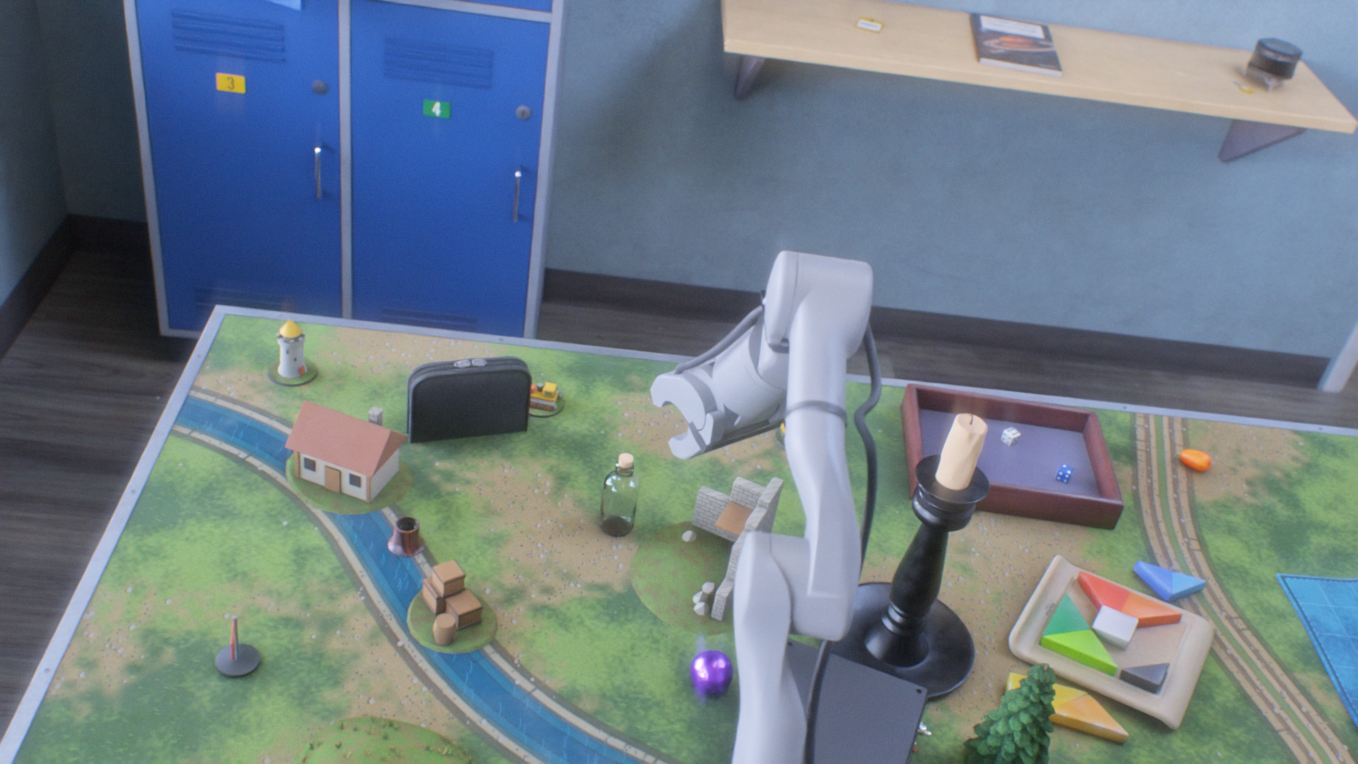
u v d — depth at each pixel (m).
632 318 3.461
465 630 1.358
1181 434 1.820
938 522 1.294
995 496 1.614
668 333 3.430
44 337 3.060
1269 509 1.715
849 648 1.415
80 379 2.963
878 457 1.685
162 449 1.511
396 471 1.528
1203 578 1.590
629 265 3.407
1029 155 3.237
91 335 3.090
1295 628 1.543
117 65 3.069
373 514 1.477
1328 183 3.294
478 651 1.344
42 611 2.439
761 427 1.224
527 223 2.810
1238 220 3.353
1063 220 3.346
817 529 0.880
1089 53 2.917
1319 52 3.089
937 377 3.446
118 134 3.172
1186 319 3.530
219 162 2.716
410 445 1.576
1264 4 3.019
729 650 1.392
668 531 1.517
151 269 3.330
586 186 3.271
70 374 2.971
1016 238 3.375
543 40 2.571
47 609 2.444
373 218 2.798
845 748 1.217
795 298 0.979
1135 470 1.740
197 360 1.643
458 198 2.772
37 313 3.127
